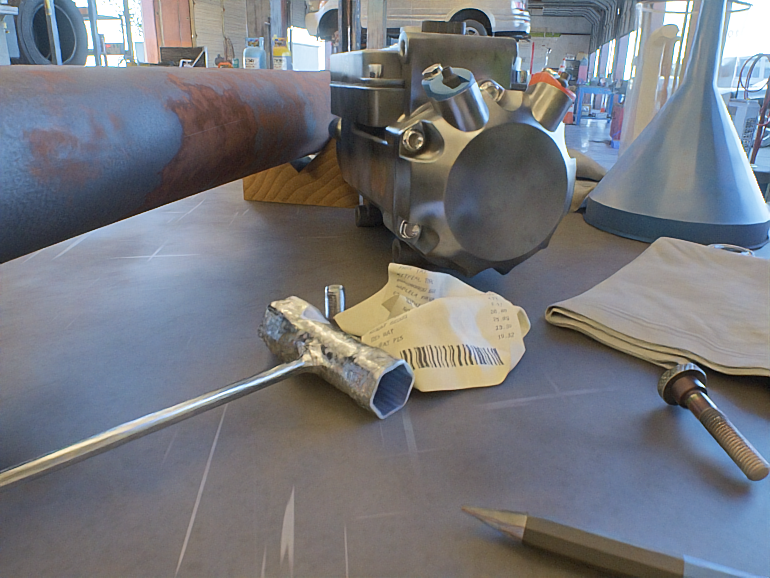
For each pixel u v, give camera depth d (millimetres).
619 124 9511
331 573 138
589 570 140
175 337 259
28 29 3691
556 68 26369
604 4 19691
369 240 418
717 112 425
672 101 442
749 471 169
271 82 390
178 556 141
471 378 223
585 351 255
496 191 284
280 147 394
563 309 277
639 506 162
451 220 282
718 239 412
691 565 130
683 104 433
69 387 215
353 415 204
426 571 139
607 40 19222
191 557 141
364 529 152
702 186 415
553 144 284
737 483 171
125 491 163
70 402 206
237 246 397
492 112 273
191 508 157
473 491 167
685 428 199
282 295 312
